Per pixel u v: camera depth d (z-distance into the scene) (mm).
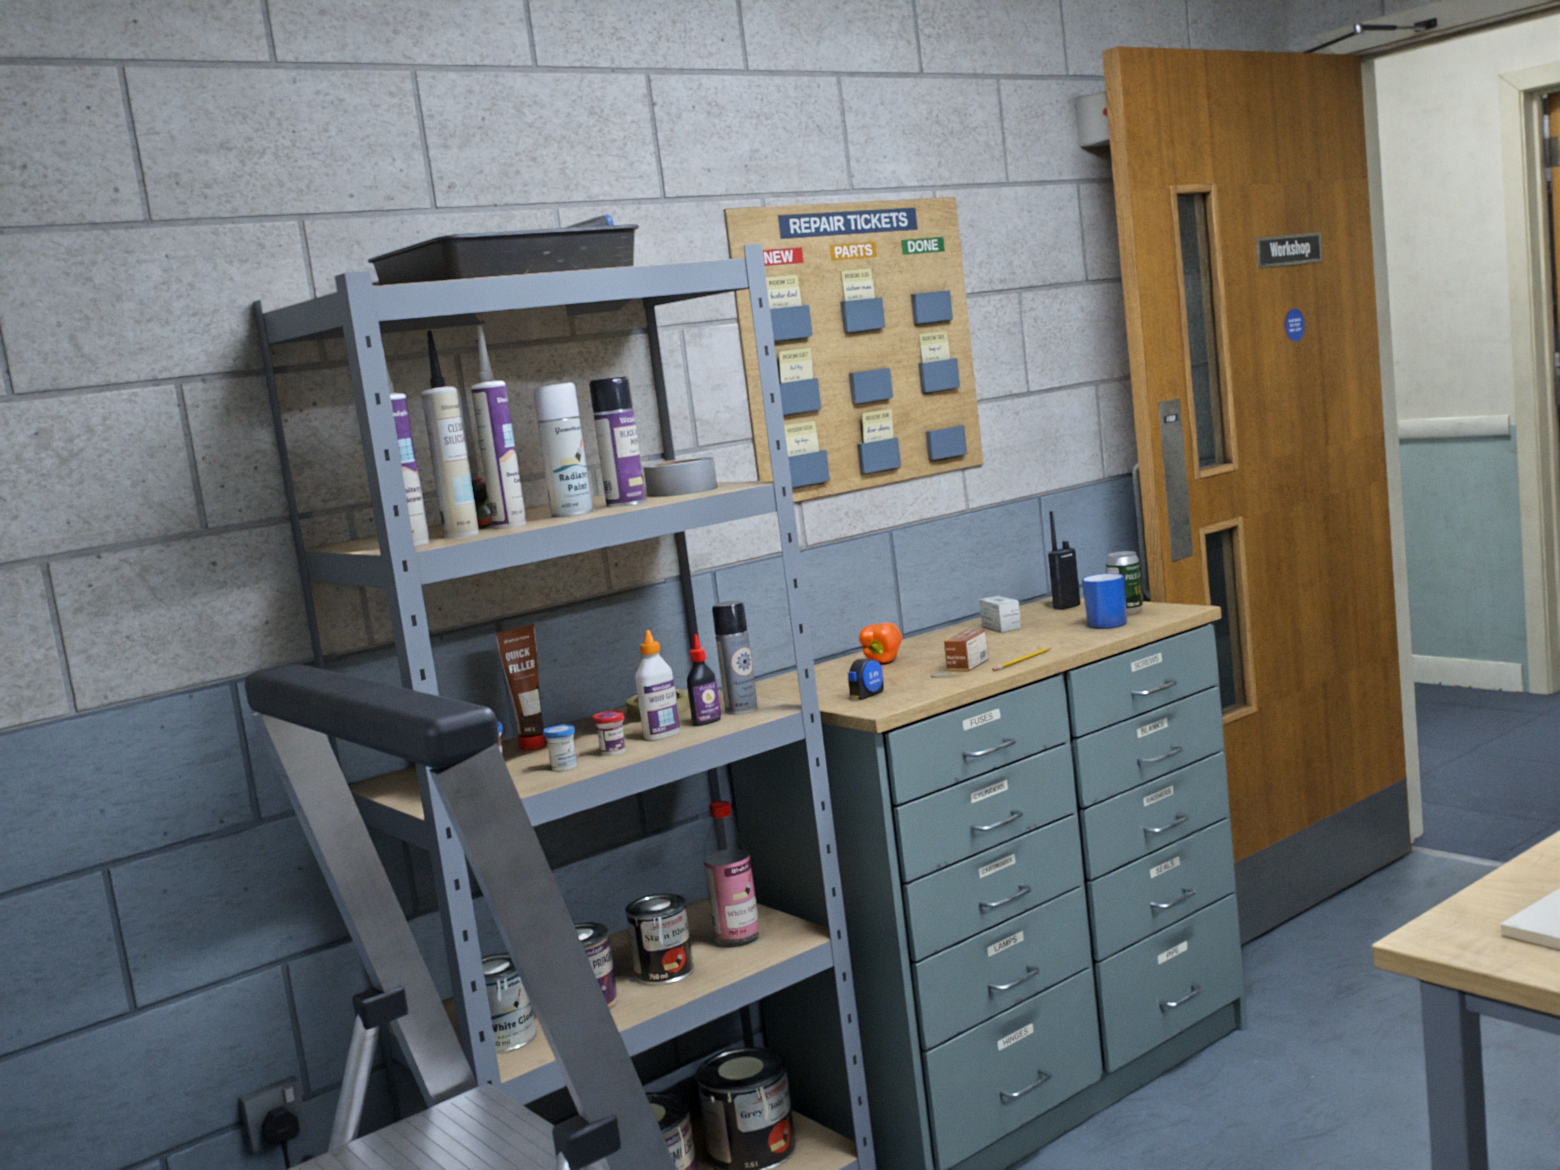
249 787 2298
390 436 2033
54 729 2122
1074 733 2770
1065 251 3359
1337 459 3694
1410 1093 2821
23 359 2078
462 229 2469
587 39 2596
